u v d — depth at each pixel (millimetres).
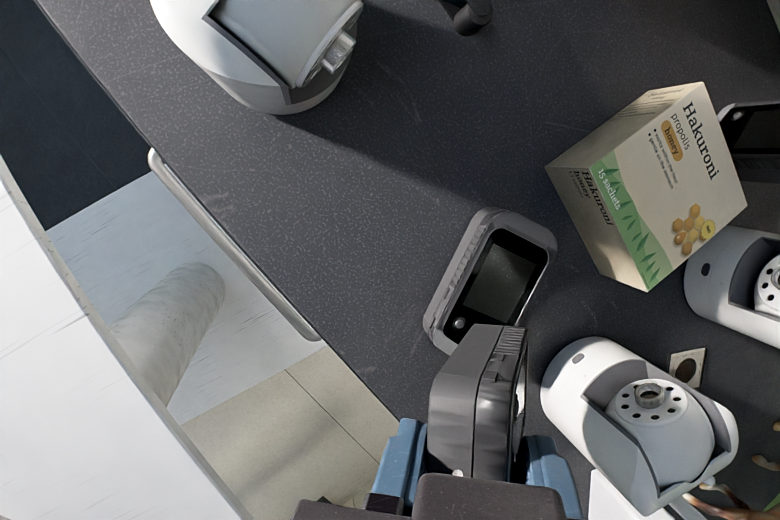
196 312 854
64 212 1013
